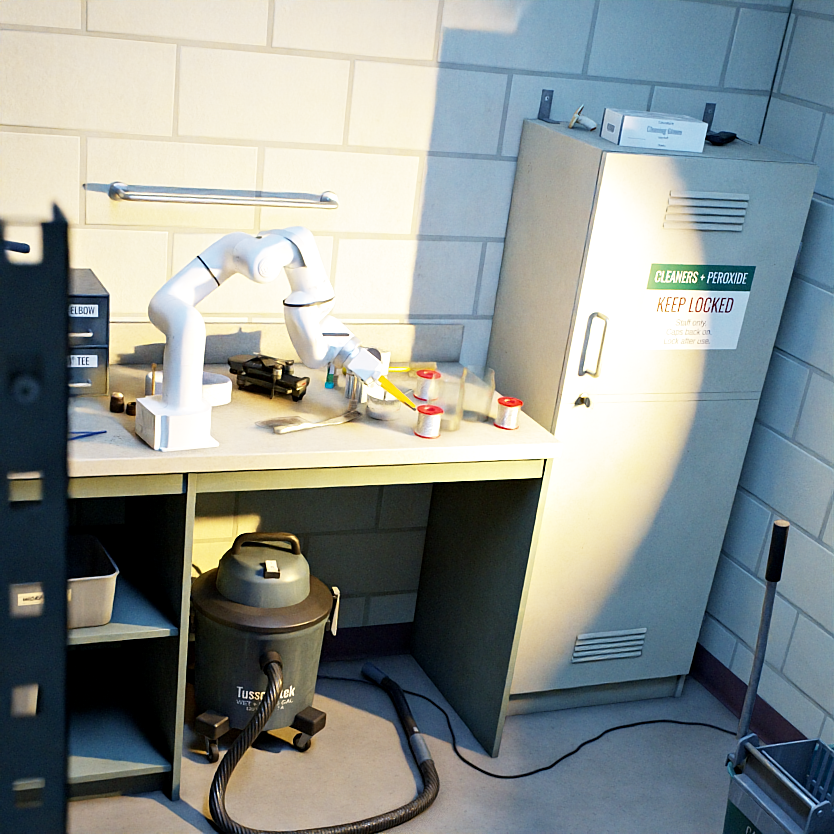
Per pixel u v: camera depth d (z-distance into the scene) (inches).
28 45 111.23
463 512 140.73
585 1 127.55
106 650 141.51
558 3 126.64
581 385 128.45
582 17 128.19
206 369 128.26
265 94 120.46
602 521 137.49
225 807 126.59
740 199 124.93
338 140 124.99
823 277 135.02
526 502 128.04
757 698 149.94
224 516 139.46
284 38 118.71
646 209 121.88
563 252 125.58
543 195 128.05
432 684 151.26
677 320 129.02
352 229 129.68
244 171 123.05
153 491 110.53
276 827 124.84
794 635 143.55
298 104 122.00
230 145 121.49
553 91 130.45
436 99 126.64
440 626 148.41
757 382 136.43
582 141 121.23
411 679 151.67
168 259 124.35
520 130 131.31
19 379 20.65
